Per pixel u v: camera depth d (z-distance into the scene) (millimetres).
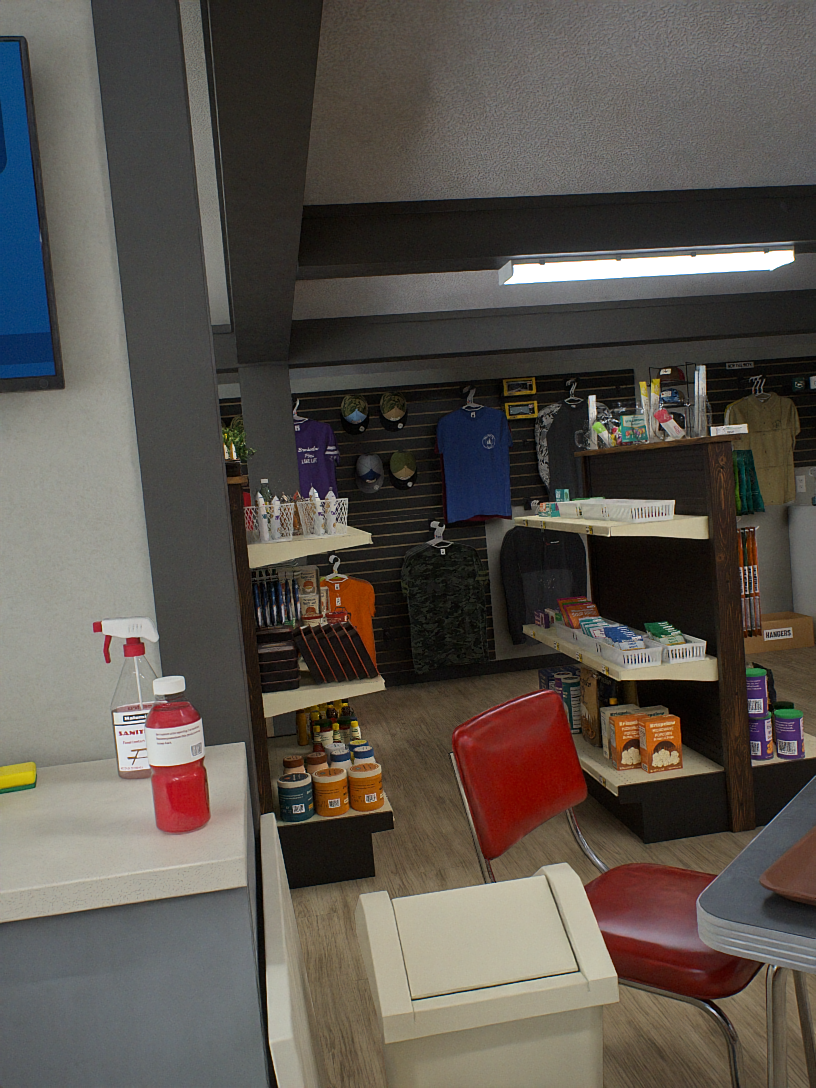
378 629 6370
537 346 5279
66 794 1489
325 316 5040
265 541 3310
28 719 1667
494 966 1419
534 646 6557
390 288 4731
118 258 1639
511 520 6482
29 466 1644
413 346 5169
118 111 1625
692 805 3444
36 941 1167
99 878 1146
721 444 3361
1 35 1598
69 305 1640
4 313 1557
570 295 5143
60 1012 1177
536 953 1437
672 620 3832
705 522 3421
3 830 1345
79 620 1671
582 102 3178
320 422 5938
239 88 2529
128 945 1186
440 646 6145
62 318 1639
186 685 1697
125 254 1640
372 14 2600
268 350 4851
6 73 1537
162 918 1191
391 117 3140
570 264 3991
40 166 1564
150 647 1693
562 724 2177
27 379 1569
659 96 3194
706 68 3054
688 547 3627
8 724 1662
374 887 3262
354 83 2920
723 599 3395
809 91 3268
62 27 1613
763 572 6800
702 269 4177
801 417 6774
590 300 5266
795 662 6066
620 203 3921
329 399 6221
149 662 1694
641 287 5141
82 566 1667
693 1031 2288
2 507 1640
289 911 1619
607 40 2842
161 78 1633
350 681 3378
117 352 1656
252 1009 1215
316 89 2929
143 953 1189
